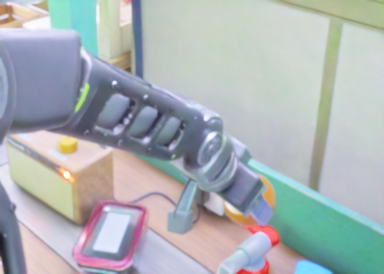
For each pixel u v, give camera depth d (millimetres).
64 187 981
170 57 1450
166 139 528
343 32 1075
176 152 533
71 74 374
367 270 871
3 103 298
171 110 493
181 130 530
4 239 301
